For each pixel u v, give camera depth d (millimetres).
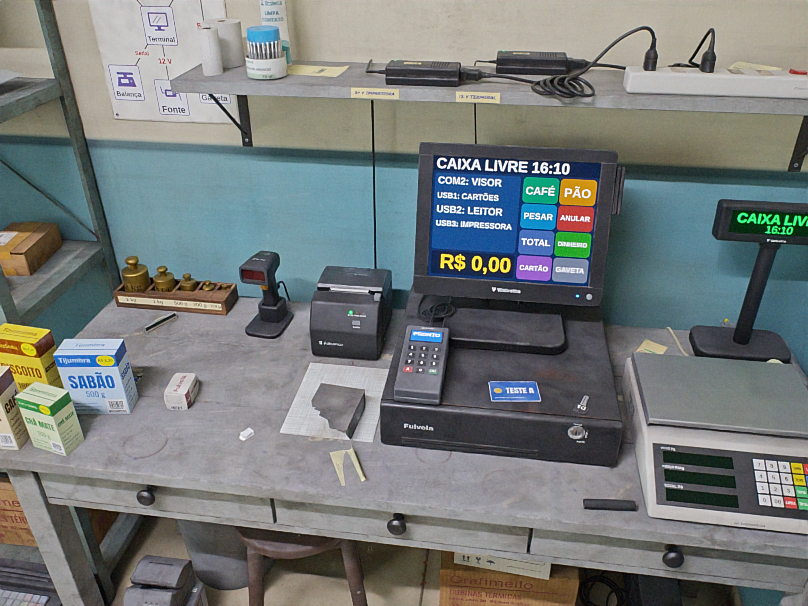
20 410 1181
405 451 1212
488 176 1265
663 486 1078
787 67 1294
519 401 1174
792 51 1279
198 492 1242
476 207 1281
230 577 1844
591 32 1313
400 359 1214
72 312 1863
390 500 1115
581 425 1131
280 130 1507
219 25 1283
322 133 1496
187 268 1733
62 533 1378
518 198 1267
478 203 1279
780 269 1503
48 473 1276
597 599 1852
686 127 1378
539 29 1324
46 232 1620
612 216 1497
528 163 1250
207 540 1755
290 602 1847
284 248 1661
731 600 1821
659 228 1495
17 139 1614
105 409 1293
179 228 1675
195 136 1544
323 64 1347
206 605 1733
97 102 1536
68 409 1186
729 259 1508
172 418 1289
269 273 1446
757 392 1187
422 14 1341
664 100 1131
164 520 2088
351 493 1128
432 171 1276
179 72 1469
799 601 1160
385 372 1402
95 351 1235
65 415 1182
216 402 1329
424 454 1205
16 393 1202
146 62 1468
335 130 1488
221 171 1579
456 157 1266
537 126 1420
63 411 1176
